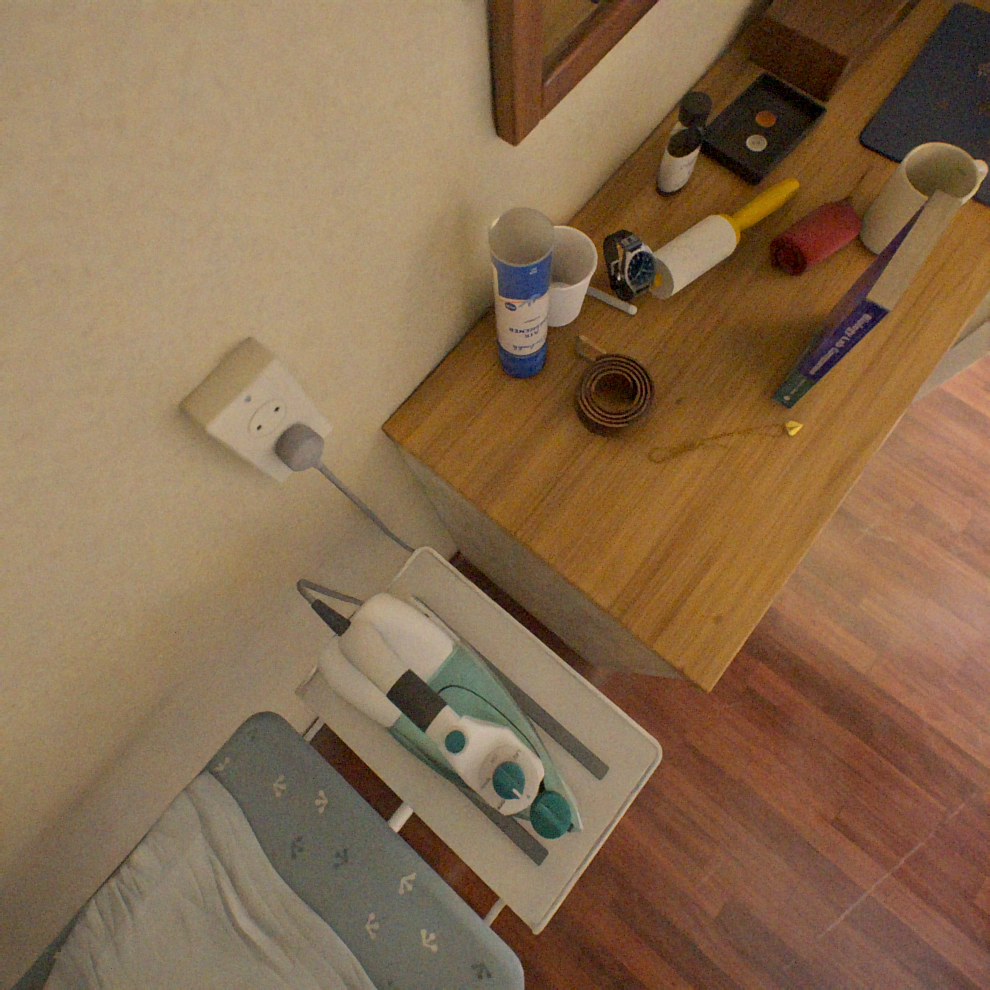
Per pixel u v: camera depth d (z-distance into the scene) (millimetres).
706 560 626
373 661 507
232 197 346
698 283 721
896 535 1503
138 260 324
